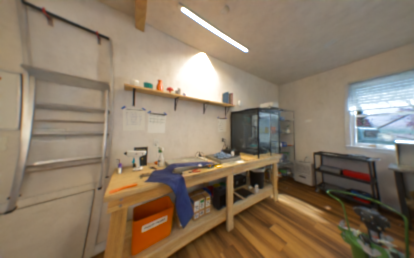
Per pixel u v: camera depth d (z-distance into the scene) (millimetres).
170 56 1787
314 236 1548
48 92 1183
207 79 2156
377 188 2298
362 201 2197
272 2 1369
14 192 1015
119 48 1459
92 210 1302
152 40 1659
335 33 1829
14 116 1099
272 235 1500
